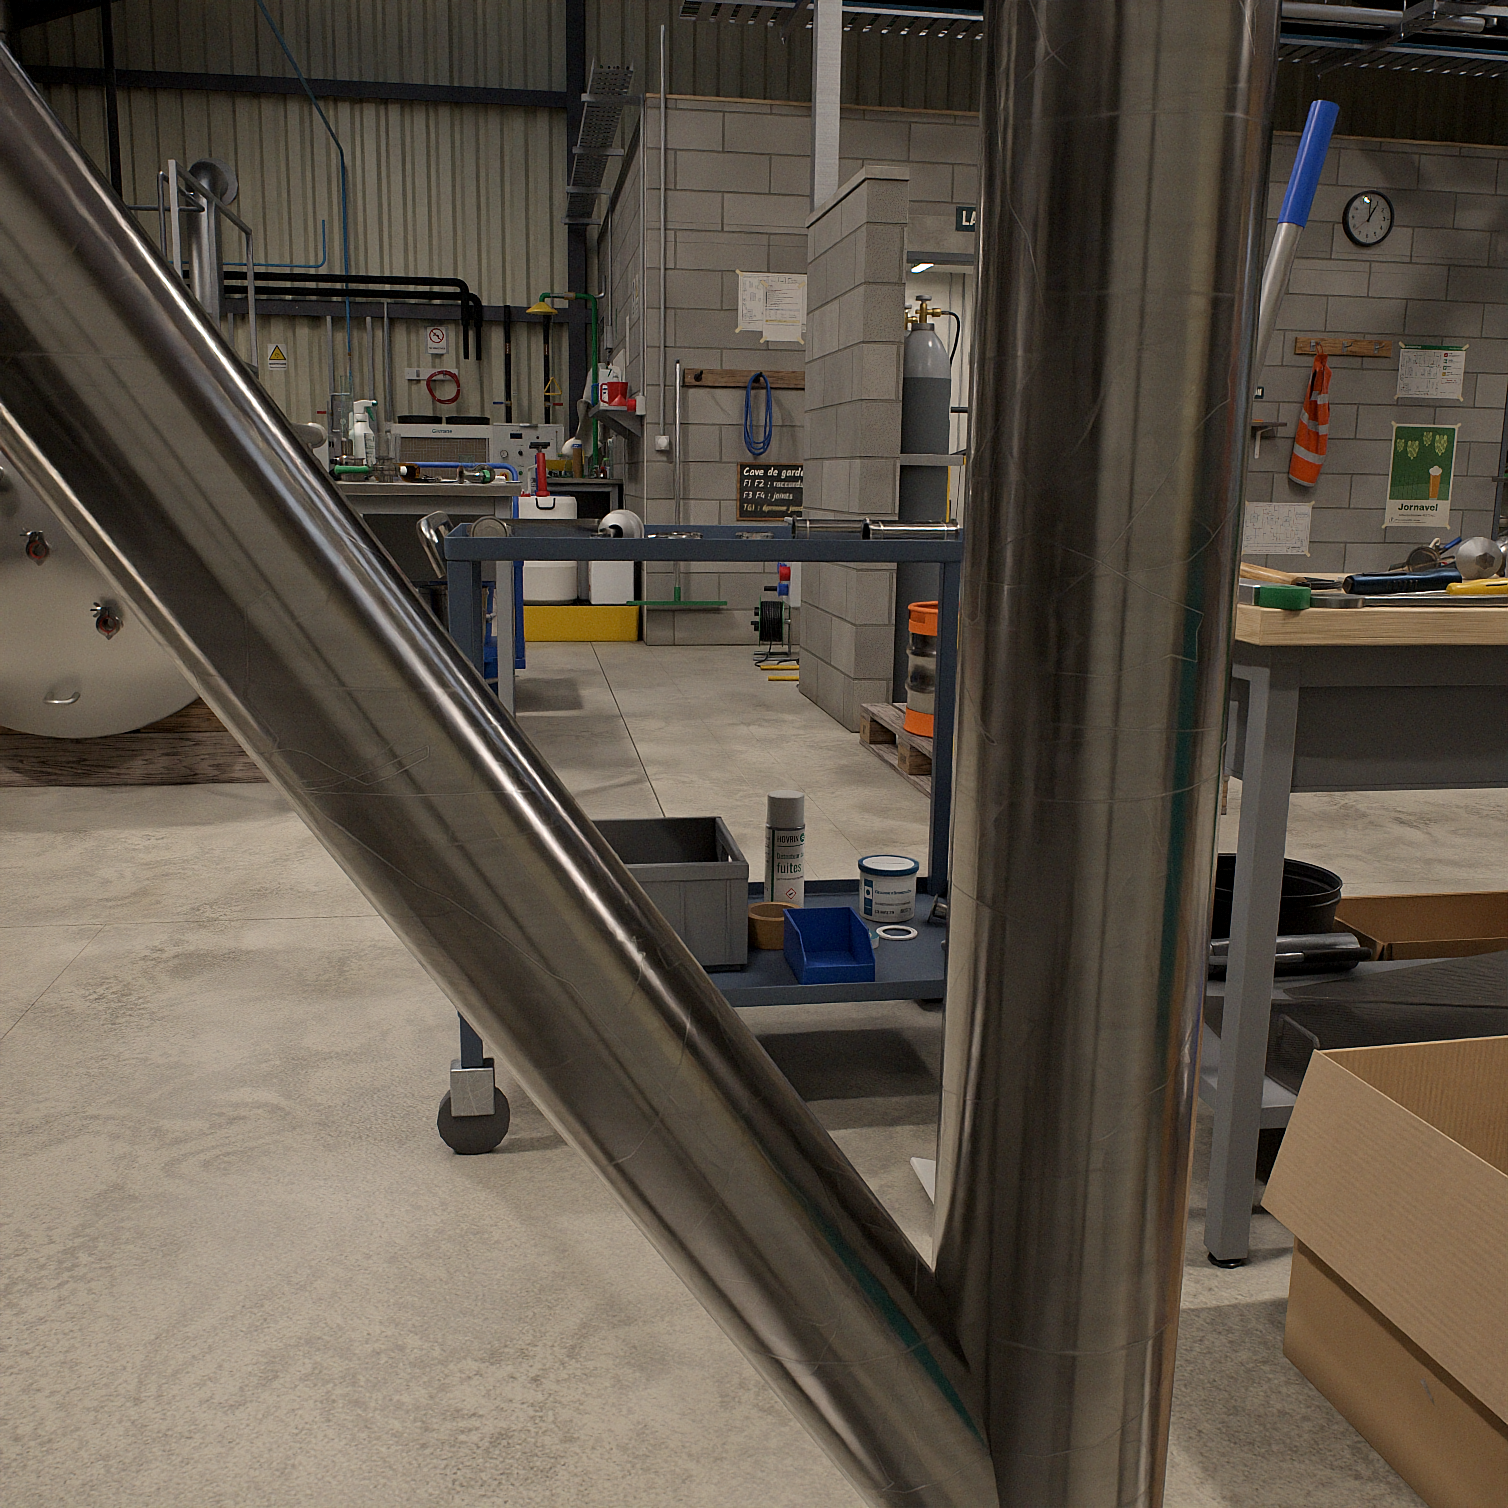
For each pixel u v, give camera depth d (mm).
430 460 11454
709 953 2135
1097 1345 203
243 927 2976
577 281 12047
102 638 3948
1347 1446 1413
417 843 178
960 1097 208
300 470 175
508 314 11945
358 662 174
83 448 164
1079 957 192
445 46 11636
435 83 11701
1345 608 1559
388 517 4802
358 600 175
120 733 4136
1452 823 4054
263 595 170
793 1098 205
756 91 12086
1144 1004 194
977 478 194
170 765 4302
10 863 3426
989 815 196
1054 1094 197
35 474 168
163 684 4061
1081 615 184
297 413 12029
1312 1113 1473
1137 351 177
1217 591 188
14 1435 1398
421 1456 1382
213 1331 1577
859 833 3843
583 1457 1384
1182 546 183
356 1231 1792
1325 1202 1425
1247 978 1660
